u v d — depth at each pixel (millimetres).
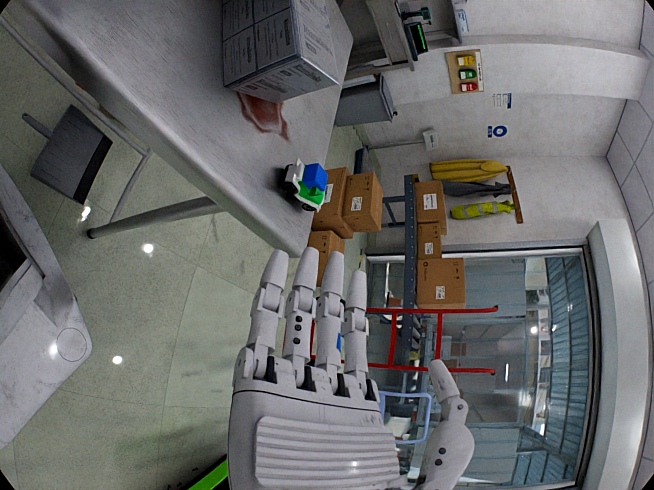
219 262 1163
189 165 183
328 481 76
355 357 149
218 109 199
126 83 121
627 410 899
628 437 765
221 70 198
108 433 555
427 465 99
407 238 2137
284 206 287
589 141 2084
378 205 1868
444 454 99
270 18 169
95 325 622
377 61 1949
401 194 3217
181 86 162
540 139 2384
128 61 118
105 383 608
